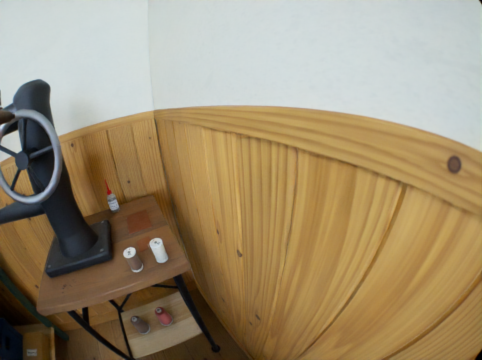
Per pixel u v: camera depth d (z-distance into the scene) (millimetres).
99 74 490
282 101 160
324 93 122
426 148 64
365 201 116
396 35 58
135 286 323
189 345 706
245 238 300
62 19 303
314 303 188
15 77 269
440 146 56
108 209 600
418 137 67
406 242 88
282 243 218
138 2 447
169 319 631
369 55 81
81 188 571
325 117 122
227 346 704
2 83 231
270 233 235
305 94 137
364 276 125
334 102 117
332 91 115
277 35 135
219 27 196
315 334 195
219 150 291
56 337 495
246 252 312
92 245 375
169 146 573
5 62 205
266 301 301
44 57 327
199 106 297
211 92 262
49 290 243
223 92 236
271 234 234
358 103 101
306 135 142
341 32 89
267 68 160
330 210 147
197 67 277
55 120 443
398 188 92
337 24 88
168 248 426
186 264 383
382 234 108
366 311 121
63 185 310
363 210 119
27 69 296
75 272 318
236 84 208
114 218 546
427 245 72
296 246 197
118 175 651
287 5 111
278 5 118
